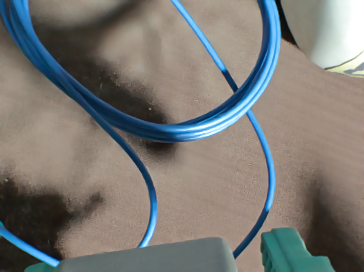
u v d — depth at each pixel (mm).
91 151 315
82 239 308
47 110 315
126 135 319
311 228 327
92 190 312
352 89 343
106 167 315
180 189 320
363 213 333
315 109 338
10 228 303
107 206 312
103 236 310
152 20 331
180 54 331
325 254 326
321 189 332
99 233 310
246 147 329
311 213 329
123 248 310
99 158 315
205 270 133
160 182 318
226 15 338
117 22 328
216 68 333
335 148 336
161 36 331
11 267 301
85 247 308
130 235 312
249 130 330
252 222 323
